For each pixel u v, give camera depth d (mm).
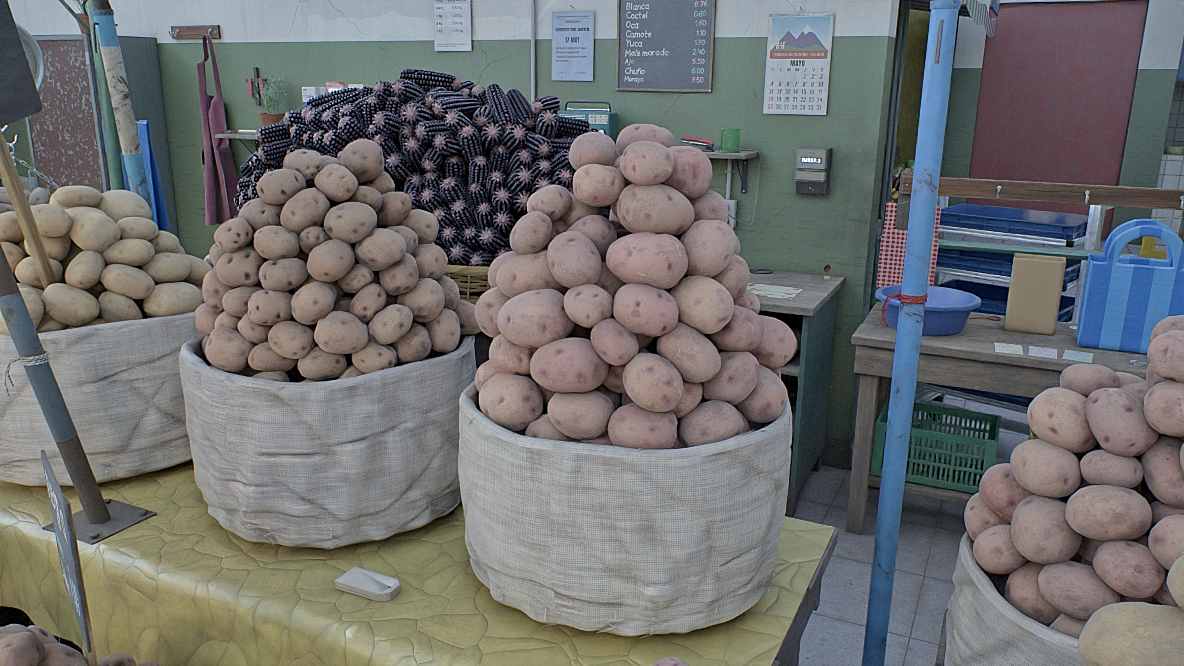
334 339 1303
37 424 1527
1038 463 1069
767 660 1147
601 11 3966
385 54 4508
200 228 5367
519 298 1150
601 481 1099
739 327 1149
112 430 1562
